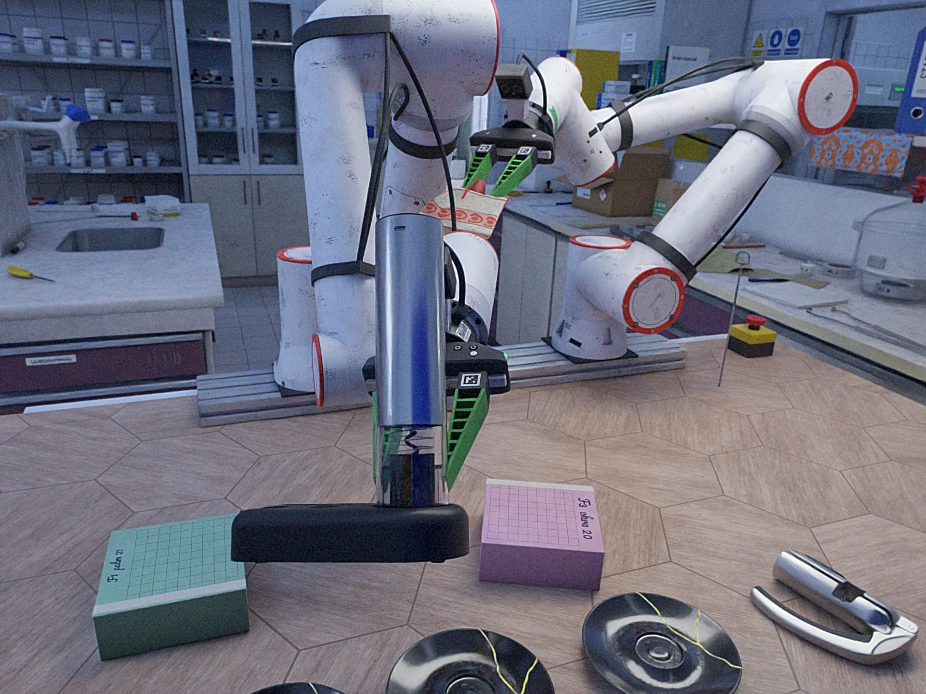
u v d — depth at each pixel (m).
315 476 0.955
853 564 0.818
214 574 0.679
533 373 1.265
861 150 2.162
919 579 0.796
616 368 1.335
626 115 1.180
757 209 2.742
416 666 0.633
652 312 1.138
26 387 1.731
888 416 1.215
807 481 0.994
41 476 0.928
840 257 2.404
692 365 1.411
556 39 8.161
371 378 0.593
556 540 0.753
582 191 3.327
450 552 0.454
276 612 0.707
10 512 0.850
